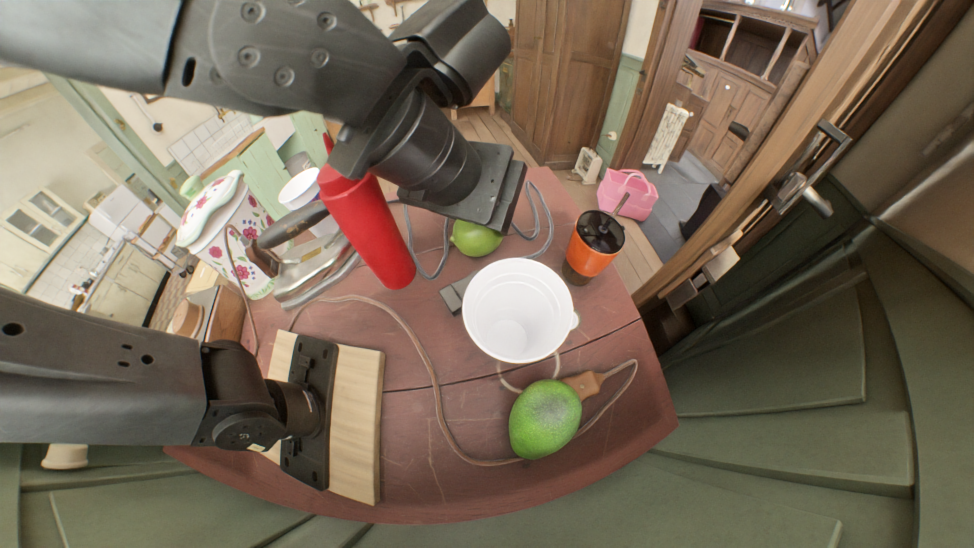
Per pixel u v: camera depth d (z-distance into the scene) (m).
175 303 0.879
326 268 0.257
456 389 0.211
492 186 0.176
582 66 0.970
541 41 0.976
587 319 0.252
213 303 0.171
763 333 0.231
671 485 0.095
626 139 1.206
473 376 0.219
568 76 1.032
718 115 1.593
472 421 0.190
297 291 0.240
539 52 1.060
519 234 0.324
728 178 0.123
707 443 0.115
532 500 0.132
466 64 0.094
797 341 0.109
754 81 0.822
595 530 0.087
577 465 0.152
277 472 0.112
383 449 0.164
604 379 0.198
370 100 0.067
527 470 0.155
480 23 0.082
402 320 0.250
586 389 0.187
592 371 0.202
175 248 0.906
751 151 0.088
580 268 0.238
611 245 0.204
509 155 0.173
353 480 0.124
